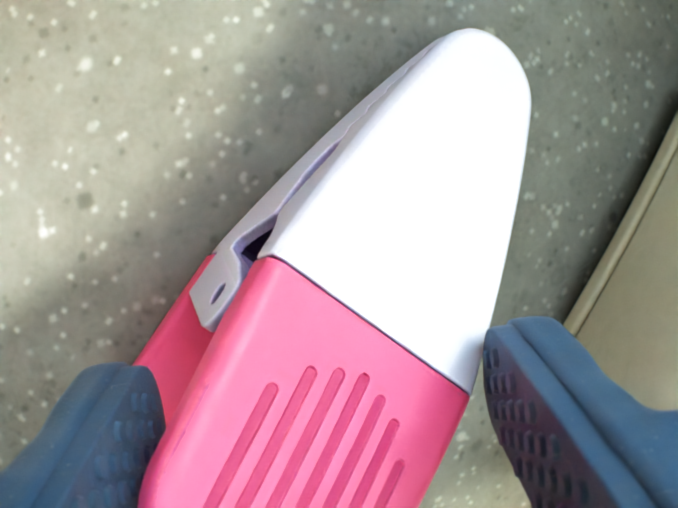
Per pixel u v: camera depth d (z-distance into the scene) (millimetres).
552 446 62
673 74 134
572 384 68
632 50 129
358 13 112
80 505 58
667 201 119
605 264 128
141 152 107
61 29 98
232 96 109
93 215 107
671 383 98
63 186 105
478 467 144
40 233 105
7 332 107
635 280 118
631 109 132
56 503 55
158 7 102
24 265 106
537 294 136
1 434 111
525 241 132
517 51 122
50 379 112
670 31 131
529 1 120
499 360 86
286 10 108
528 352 79
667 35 131
